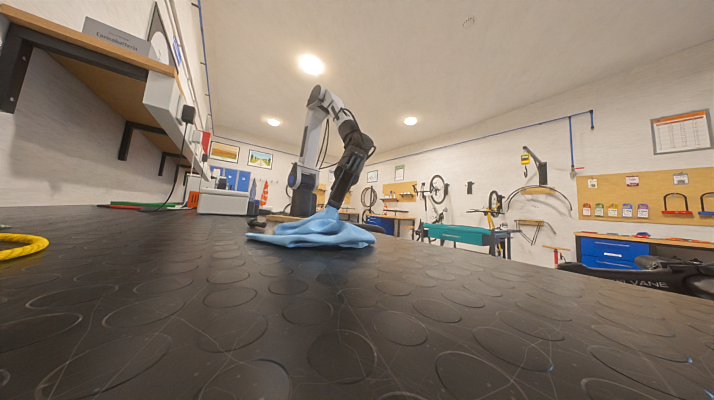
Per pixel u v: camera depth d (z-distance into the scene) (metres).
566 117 2.829
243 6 1.908
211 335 0.068
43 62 0.481
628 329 0.095
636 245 1.970
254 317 0.081
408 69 2.602
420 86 2.916
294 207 0.596
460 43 2.199
